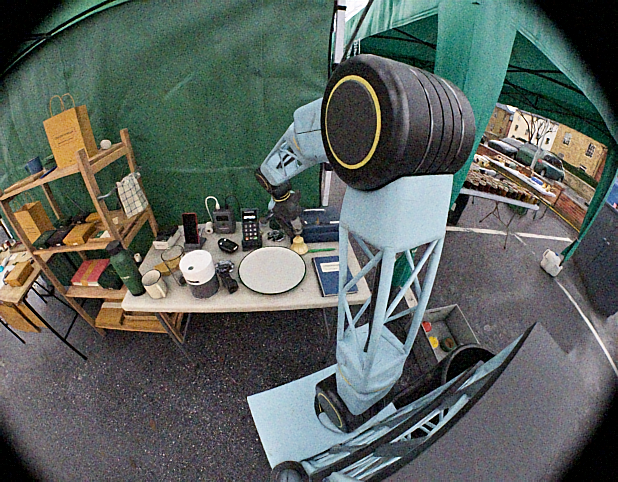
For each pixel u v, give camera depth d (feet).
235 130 3.116
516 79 5.455
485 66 1.686
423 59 8.185
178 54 2.192
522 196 5.786
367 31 3.916
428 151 0.437
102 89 2.161
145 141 2.965
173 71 2.334
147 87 2.412
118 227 2.749
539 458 0.230
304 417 1.540
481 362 0.904
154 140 2.982
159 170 3.326
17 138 2.025
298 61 2.531
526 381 0.416
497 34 1.326
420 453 0.345
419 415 0.752
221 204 3.974
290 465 1.223
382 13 3.053
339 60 2.533
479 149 21.692
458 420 0.388
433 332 4.700
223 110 2.916
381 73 0.357
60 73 1.691
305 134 0.863
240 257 3.060
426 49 6.939
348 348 1.031
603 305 4.081
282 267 2.899
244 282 2.659
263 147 3.394
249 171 3.643
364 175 0.530
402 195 0.500
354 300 2.583
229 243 3.105
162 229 3.206
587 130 3.371
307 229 3.162
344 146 0.553
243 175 3.668
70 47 1.487
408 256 0.830
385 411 1.551
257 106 2.920
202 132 3.067
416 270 0.682
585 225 4.429
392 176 0.479
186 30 1.957
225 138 3.201
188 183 3.611
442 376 1.826
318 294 2.612
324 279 2.736
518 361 0.474
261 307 2.489
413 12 2.244
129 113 2.605
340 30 2.207
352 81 0.434
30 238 2.690
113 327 3.927
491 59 1.597
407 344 0.922
